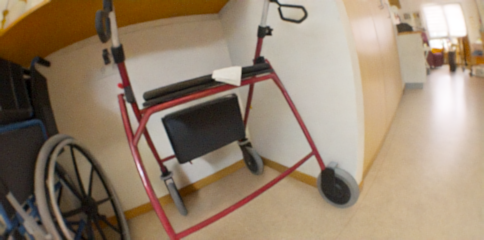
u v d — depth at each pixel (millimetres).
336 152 588
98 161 605
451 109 707
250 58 867
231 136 706
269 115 892
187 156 610
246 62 909
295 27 565
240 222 641
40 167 205
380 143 775
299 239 478
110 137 698
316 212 578
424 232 227
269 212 662
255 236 547
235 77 448
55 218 180
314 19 485
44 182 204
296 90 676
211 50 971
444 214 210
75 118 582
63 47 483
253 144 1148
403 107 1203
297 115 591
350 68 446
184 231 329
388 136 886
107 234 582
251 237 547
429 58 2407
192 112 609
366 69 534
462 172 258
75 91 574
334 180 525
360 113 493
